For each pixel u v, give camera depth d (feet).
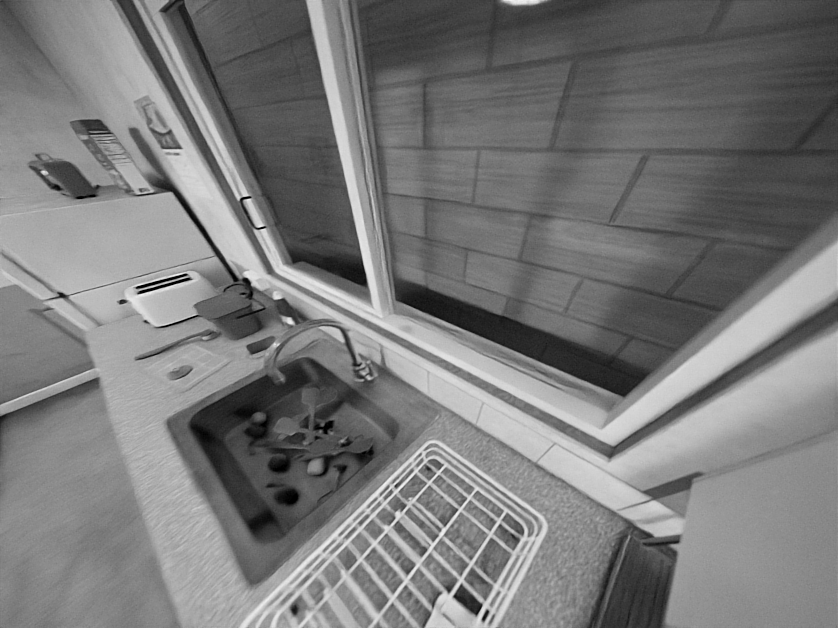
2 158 4.227
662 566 1.512
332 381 3.085
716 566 0.840
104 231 3.489
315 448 2.665
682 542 1.026
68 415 5.620
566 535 1.700
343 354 3.119
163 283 3.607
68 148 4.598
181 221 3.973
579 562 1.595
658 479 1.364
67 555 3.730
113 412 2.587
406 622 1.428
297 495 2.371
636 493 1.534
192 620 1.462
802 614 0.590
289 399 3.216
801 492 0.758
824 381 0.744
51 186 3.436
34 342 5.482
